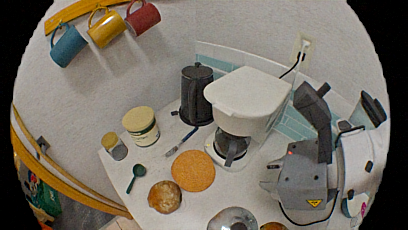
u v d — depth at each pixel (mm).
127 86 454
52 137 276
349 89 239
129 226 896
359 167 68
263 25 348
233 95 272
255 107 245
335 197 291
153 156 457
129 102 495
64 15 136
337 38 194
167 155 461
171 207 299
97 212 924
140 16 284
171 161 445
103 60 333
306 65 322
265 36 369
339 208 251
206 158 415
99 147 467
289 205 143
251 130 278
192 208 336
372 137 61
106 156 444
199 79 431
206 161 406
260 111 237
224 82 312
